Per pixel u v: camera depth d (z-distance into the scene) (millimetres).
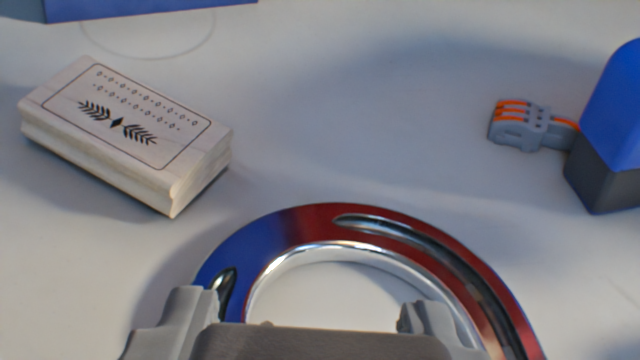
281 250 358
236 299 340
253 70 446
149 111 384
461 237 387
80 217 372
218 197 388
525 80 463
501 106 432
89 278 352
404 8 494
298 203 390
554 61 476
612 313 368
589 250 390
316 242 363
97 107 382
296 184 398
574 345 356
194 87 433
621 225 402
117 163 366
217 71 442
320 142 417
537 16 502
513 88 458
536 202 406
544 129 418
